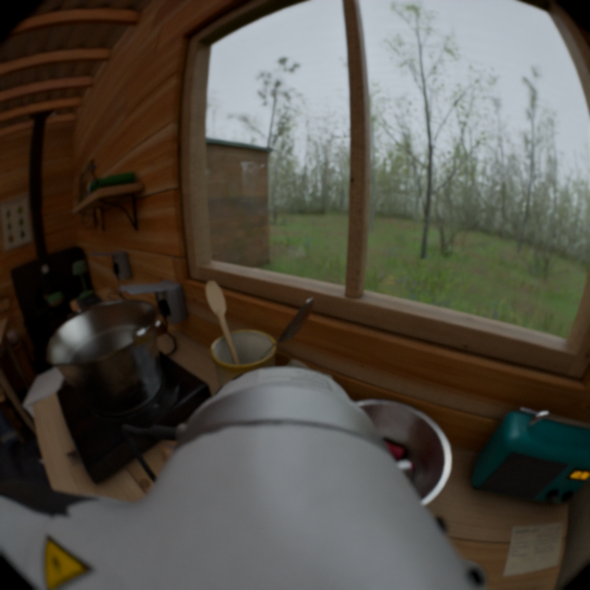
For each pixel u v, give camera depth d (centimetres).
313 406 6.2
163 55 43.9
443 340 36.7
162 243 70.0
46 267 143.3
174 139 53.2
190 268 69.4
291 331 36.8
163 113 51.6
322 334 46.9
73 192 159.4
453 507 25.1
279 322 52.1
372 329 43.3
